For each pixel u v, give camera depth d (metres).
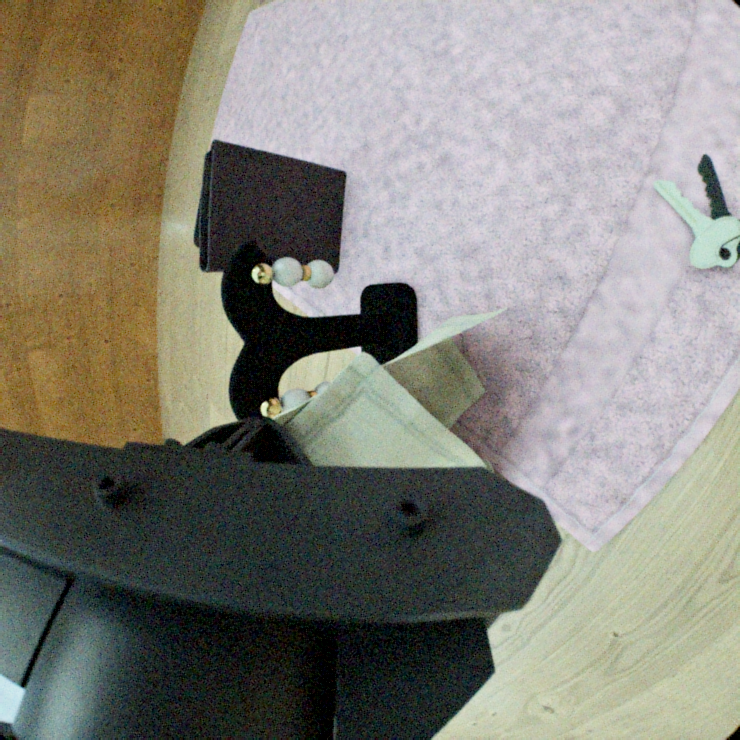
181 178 0.523
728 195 0.094
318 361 0.312
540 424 0.179
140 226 0.601
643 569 0.142
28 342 0.514
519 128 0.156
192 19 0.443
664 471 0.132
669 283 0.123
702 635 0.111
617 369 0.146
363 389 0.120
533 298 0.172
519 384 0.185
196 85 0.463
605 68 0.115
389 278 0.238
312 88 0.261
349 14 0.216
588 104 0.128
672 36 0.084
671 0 0.074
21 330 0.496
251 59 0.326
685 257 0.115
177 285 0.575
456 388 0.207
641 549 0.144
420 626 0.050
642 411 0.139
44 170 0.414
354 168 0.243
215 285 0.451
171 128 0.547
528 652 0.197
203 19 0.444
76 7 0.285
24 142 0.362
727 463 0.111
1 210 0.384
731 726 0.075
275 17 0.285
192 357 0.557
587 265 0.149
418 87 0.192
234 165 0.187
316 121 0.264
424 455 0.139
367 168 0.235
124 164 0.520
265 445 0.107
